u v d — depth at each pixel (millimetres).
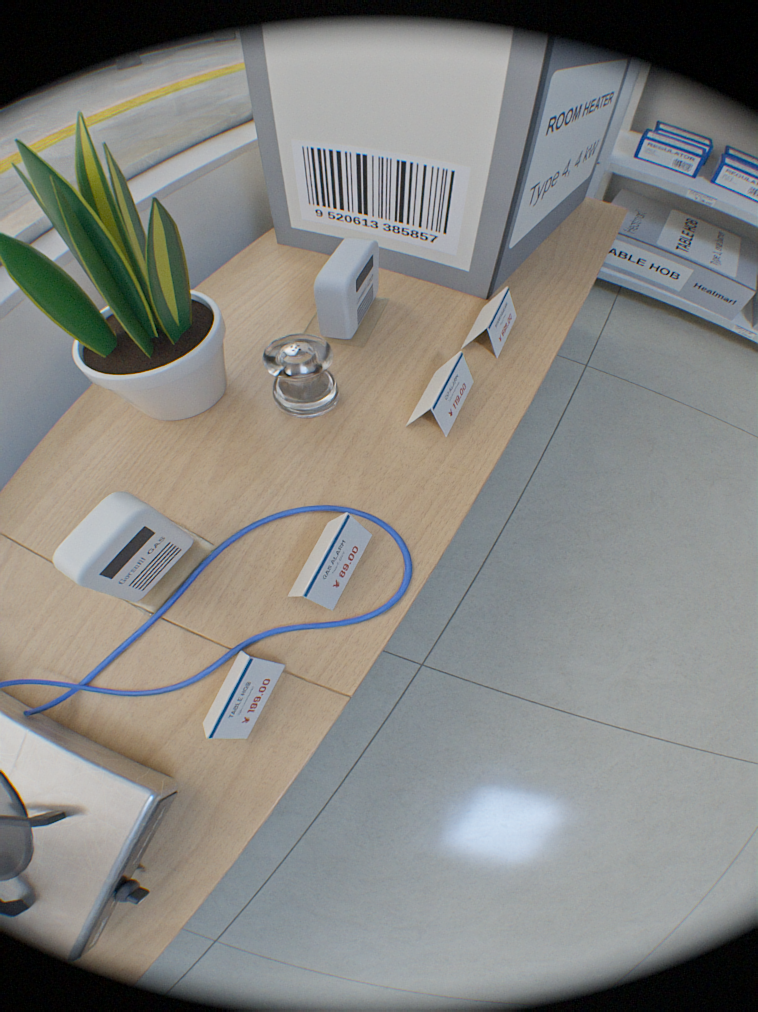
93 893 303
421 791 781
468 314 611
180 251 358
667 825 733
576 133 440
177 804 411
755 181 658
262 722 444
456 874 715
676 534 945
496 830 749
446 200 475
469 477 530
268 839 743
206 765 427
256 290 629
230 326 605
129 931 341
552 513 960
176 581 492
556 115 351
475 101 318
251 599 486
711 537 942
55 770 350
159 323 437
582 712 828
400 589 484
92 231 296
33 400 590
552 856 723
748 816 723
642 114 765
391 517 515
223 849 393
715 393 1069
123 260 335
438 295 624
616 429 1027
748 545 935
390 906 687
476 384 571
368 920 674
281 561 499
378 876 715
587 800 765
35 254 311
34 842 320
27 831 321
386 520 514
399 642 877
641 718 819
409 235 556
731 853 691
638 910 655
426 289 628
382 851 736
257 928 660
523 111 313
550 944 633
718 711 816
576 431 1024
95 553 362
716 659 854
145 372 432
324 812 765
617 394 1059
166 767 425
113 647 467
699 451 1012
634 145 780
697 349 1118
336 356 585
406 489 525
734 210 704
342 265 485
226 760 430
